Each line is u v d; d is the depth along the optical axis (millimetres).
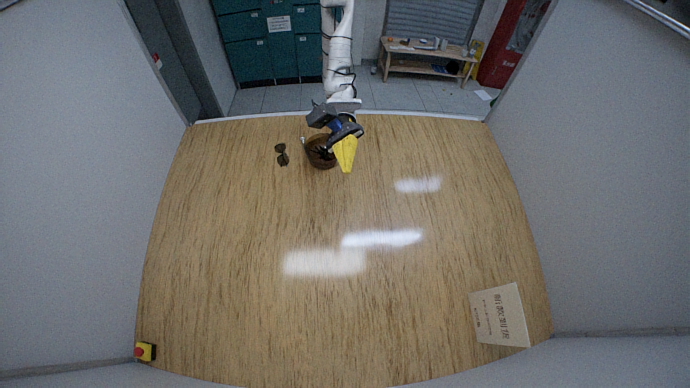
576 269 622
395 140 1168
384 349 708
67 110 431
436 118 1267
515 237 908
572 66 579
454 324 741
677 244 253
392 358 690
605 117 482
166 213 946
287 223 943
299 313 772
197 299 771
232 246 887
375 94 2461
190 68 1580
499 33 2074
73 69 421
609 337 397
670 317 236
